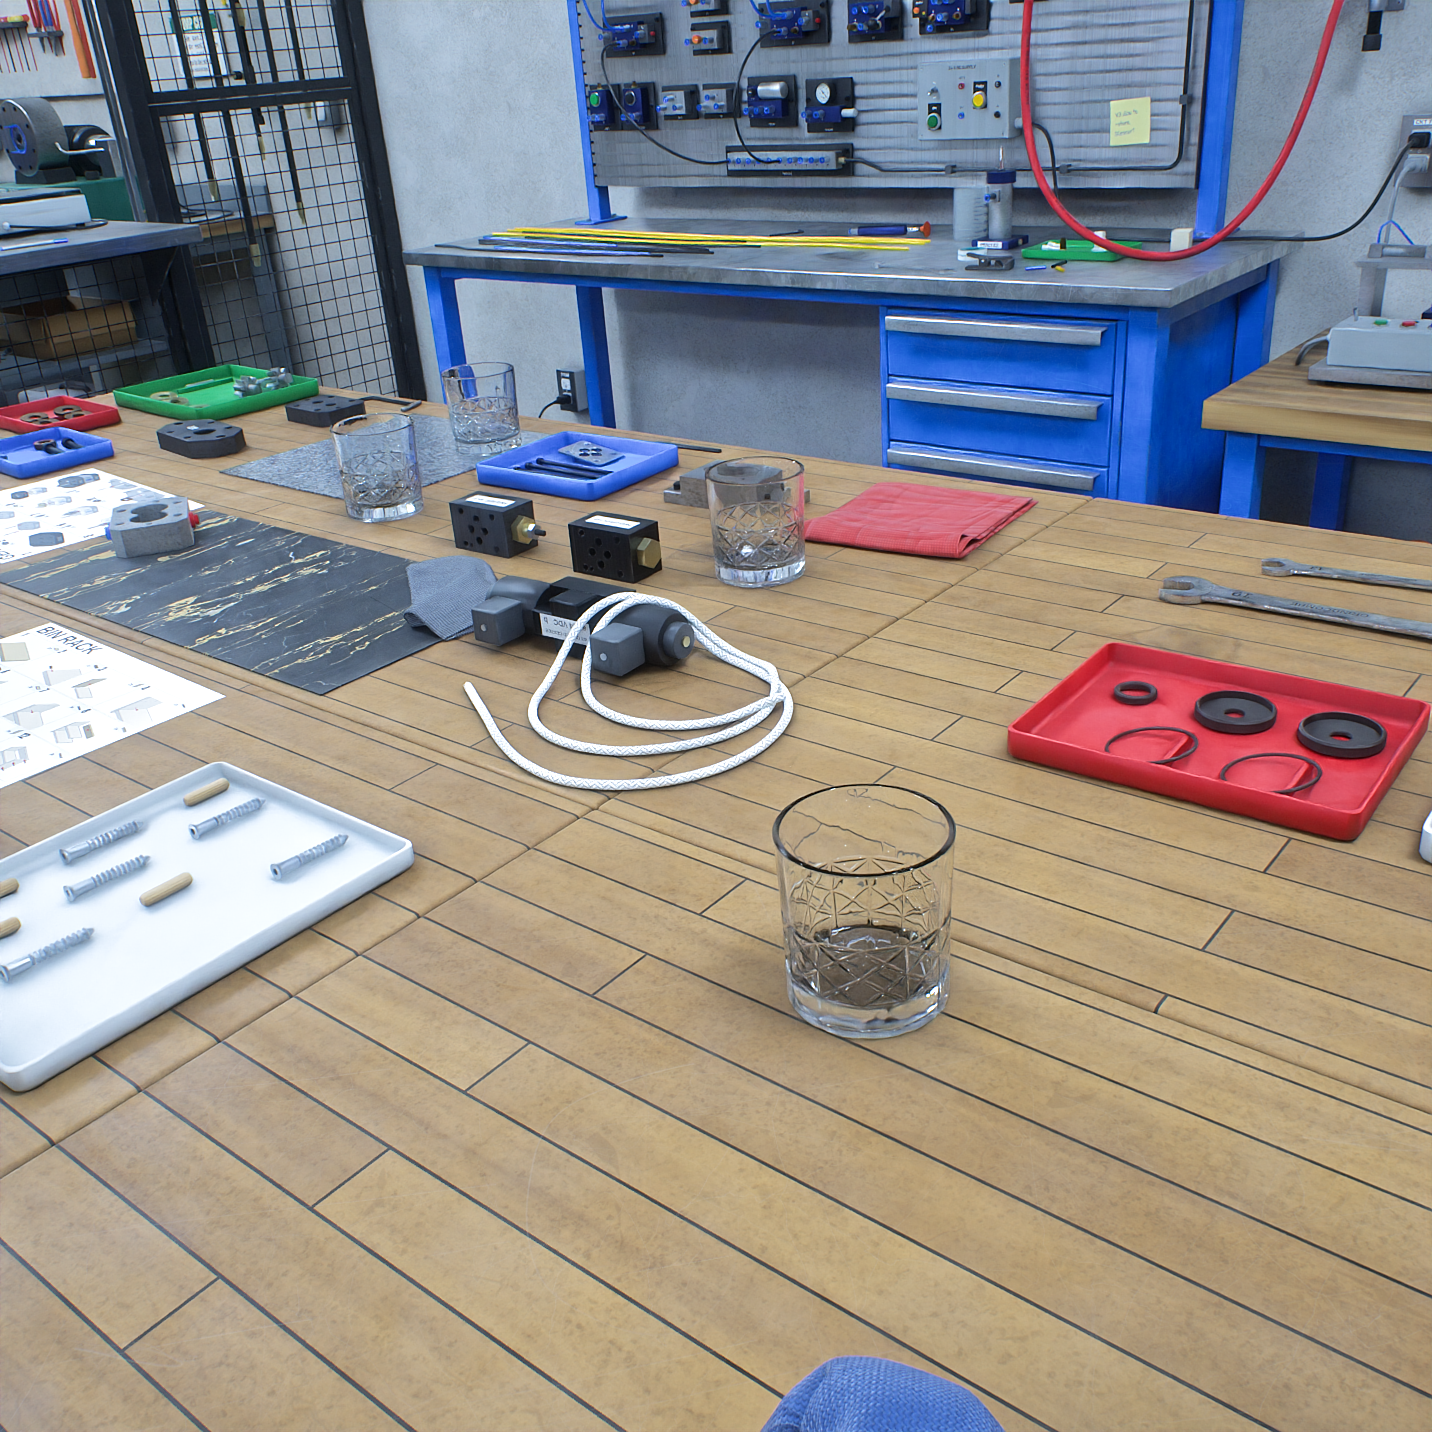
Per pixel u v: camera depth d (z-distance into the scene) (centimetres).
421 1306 52.8
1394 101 245.8
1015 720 88.4
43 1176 60.5
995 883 75.6
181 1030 69.0
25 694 108.3
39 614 124.6
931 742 90.8
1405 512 270.5
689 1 302.3
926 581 116.9
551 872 79.7
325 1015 69.2
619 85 327.5
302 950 74.5
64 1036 68.8
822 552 125.1
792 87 298.3
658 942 72.8
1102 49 256.5
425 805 87.9
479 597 115.9
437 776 91.4
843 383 340.4
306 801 86.6
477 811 86.8
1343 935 69.4
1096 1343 49.3
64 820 89.5
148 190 358.7
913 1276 52.4
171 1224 57.4
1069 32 259.1
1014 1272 52.3
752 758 90.5
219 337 501.0
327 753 95.5
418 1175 58.9
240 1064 66.3
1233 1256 52.3
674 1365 49.6
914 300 249.3
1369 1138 57.1
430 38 382.2
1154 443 232.5
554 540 133.4
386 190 412.6
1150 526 125.2
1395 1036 62.5
